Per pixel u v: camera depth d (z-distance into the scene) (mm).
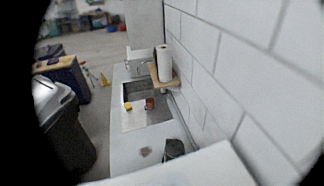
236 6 367
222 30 455
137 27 1093
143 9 1035
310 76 231
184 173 393
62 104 1062
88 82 3021
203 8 531
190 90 861
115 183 353
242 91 415
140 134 1079
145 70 1718
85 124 2092
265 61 317
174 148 775
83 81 2385
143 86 1754
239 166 412
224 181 375
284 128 295
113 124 1140
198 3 559
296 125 265
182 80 983
